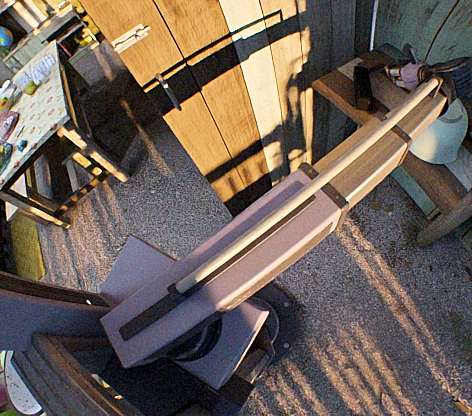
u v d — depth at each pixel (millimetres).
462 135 498
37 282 408
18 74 1992
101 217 1940
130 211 1878
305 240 352
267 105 927
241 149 1063
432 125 519
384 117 380
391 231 1339
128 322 375
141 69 589
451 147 526
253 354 1021
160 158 1967
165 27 526
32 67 1884
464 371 944
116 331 378
